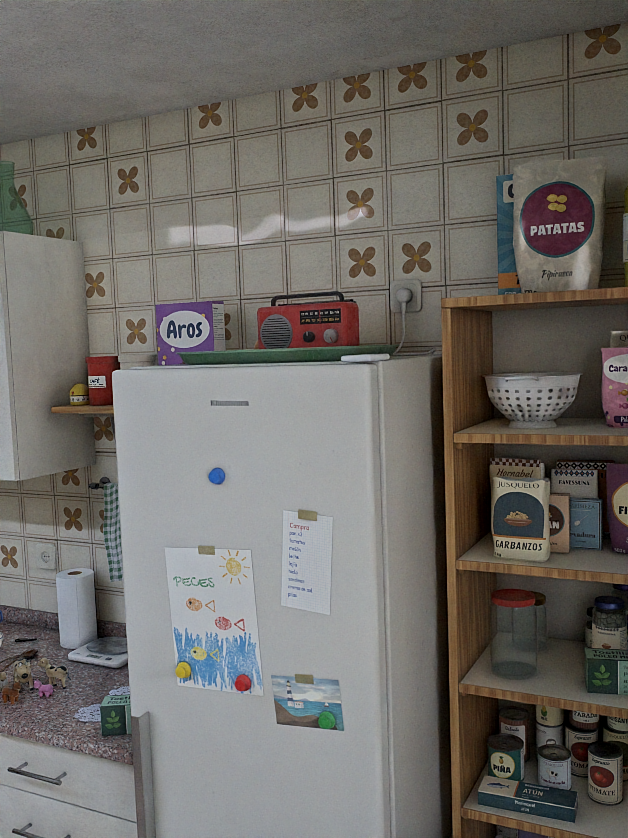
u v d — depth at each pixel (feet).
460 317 5.774
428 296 6.845
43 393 7.938
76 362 8.340
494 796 5.838
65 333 8.197
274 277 7.473
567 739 6.281
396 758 5.328
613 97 6.070
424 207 6.787
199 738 5.686
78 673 7.751
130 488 5.747
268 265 7.489
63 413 8.181
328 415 5.006
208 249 7.759
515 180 5.932
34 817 6.808
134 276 8.173
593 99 6.132
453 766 5.867
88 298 8.461
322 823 5.305
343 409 4.958
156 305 7.650
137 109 7.691
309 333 6.581
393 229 6.925
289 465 5.161
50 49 6.104
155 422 5.596
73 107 7.557
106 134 8.160
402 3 5.506
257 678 5.417
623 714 5.304
